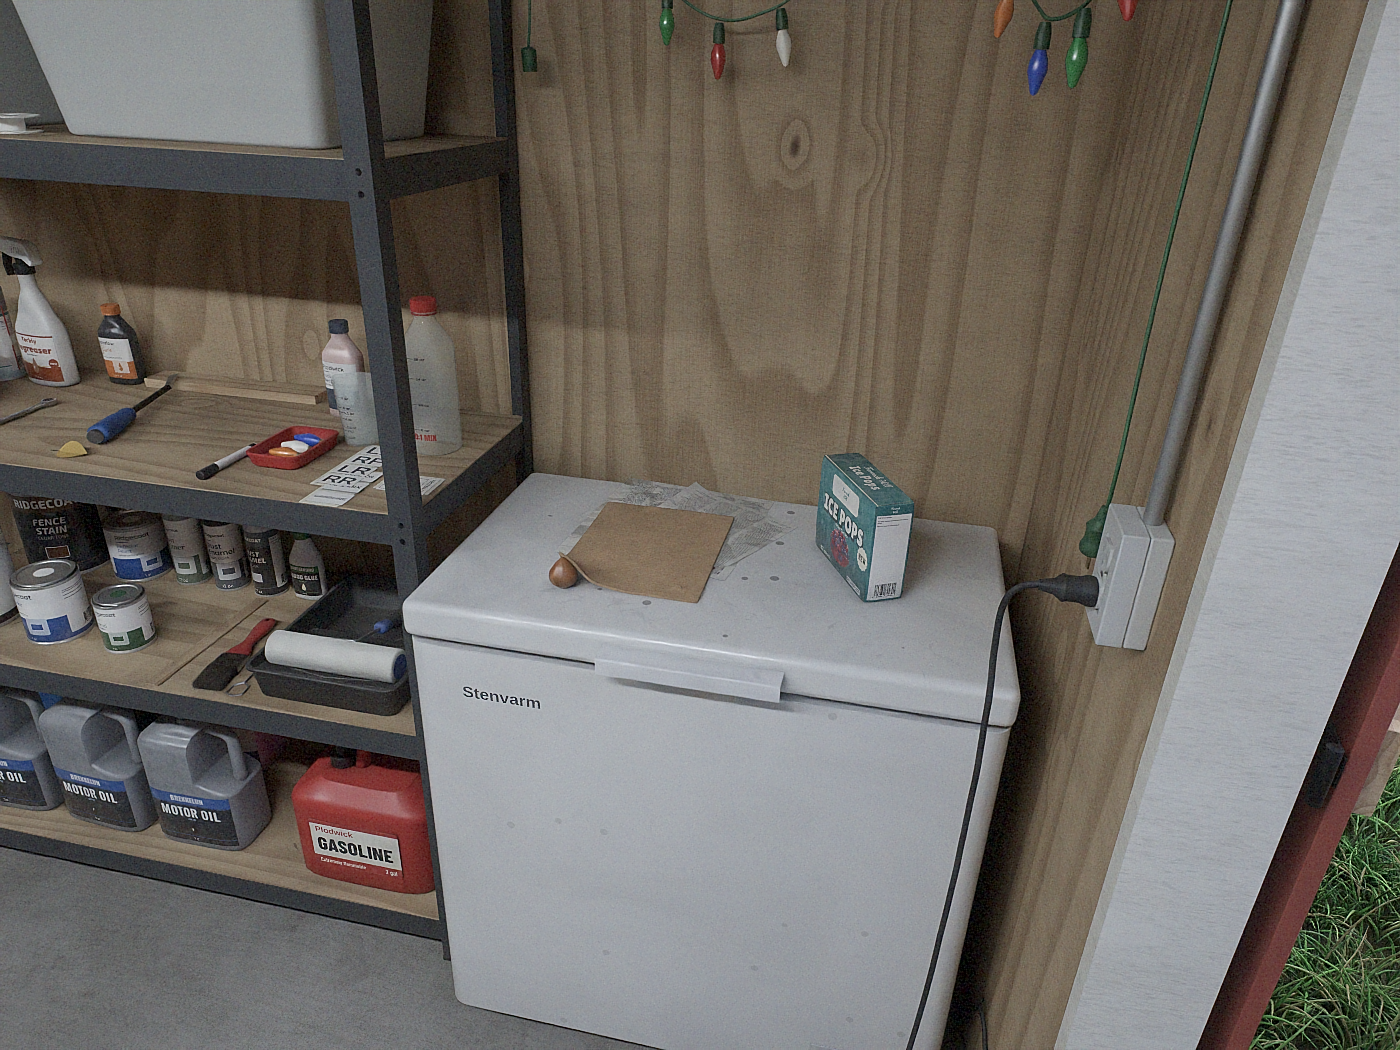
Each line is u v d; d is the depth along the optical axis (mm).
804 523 1537
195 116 1437
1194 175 910
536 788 1372
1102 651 1030
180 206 1724
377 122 1140
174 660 1686
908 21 1357
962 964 1752
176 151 1185
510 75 1485
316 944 1774
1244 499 704
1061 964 1038
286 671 1587
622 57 1458
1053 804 1173
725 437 1691
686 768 1296
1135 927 895
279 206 1683
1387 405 656
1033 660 1426
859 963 1384
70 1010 1635
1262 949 900
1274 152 712
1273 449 684
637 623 1245
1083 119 1363
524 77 1501
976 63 1362
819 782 1258
